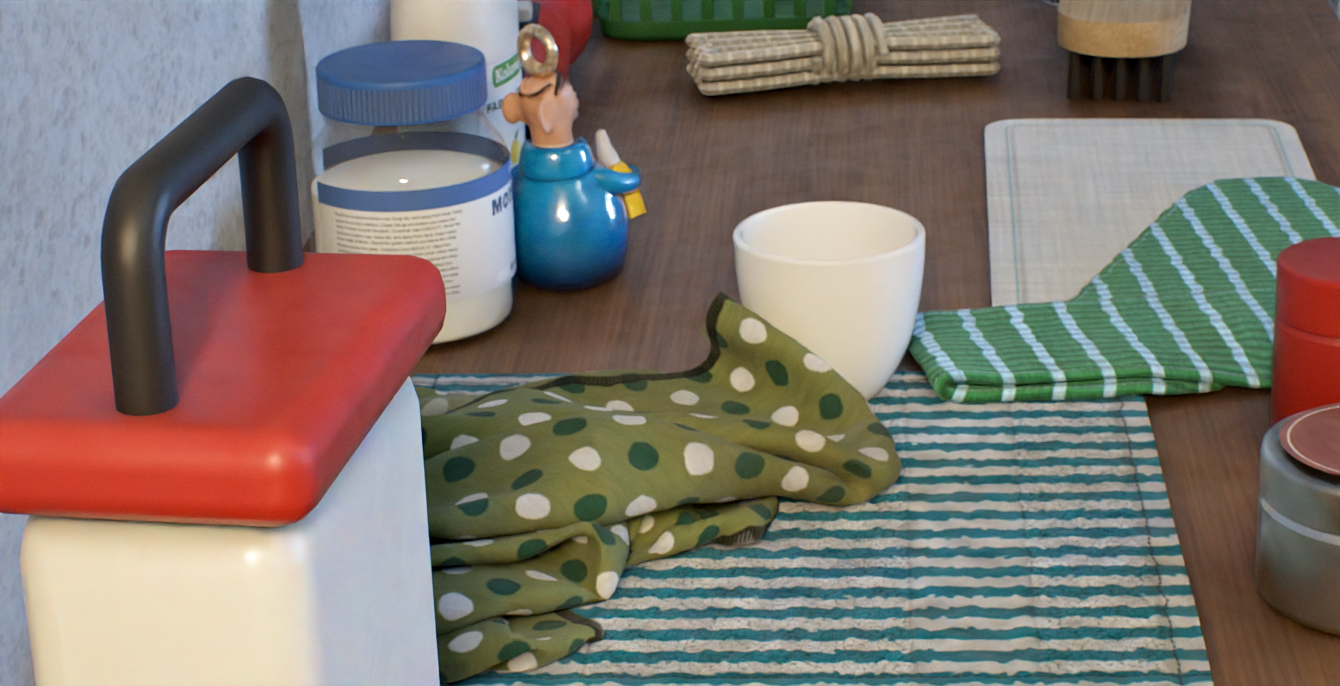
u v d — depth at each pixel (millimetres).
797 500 862
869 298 905
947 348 955
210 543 516
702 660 763
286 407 513
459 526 781
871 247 956
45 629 527
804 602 794
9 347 738
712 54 1296
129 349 507
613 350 1002
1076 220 1116
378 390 545
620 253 1061
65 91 791
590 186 1049
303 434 506
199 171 524
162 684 526
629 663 762
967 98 1299
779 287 907
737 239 923
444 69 990
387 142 1053
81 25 807
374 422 546
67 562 521
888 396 941
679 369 982
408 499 588
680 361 989
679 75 1353
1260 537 789
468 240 997
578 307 1046
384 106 979
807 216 957
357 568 551
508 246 1018
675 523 829
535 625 782
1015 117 1266
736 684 748
